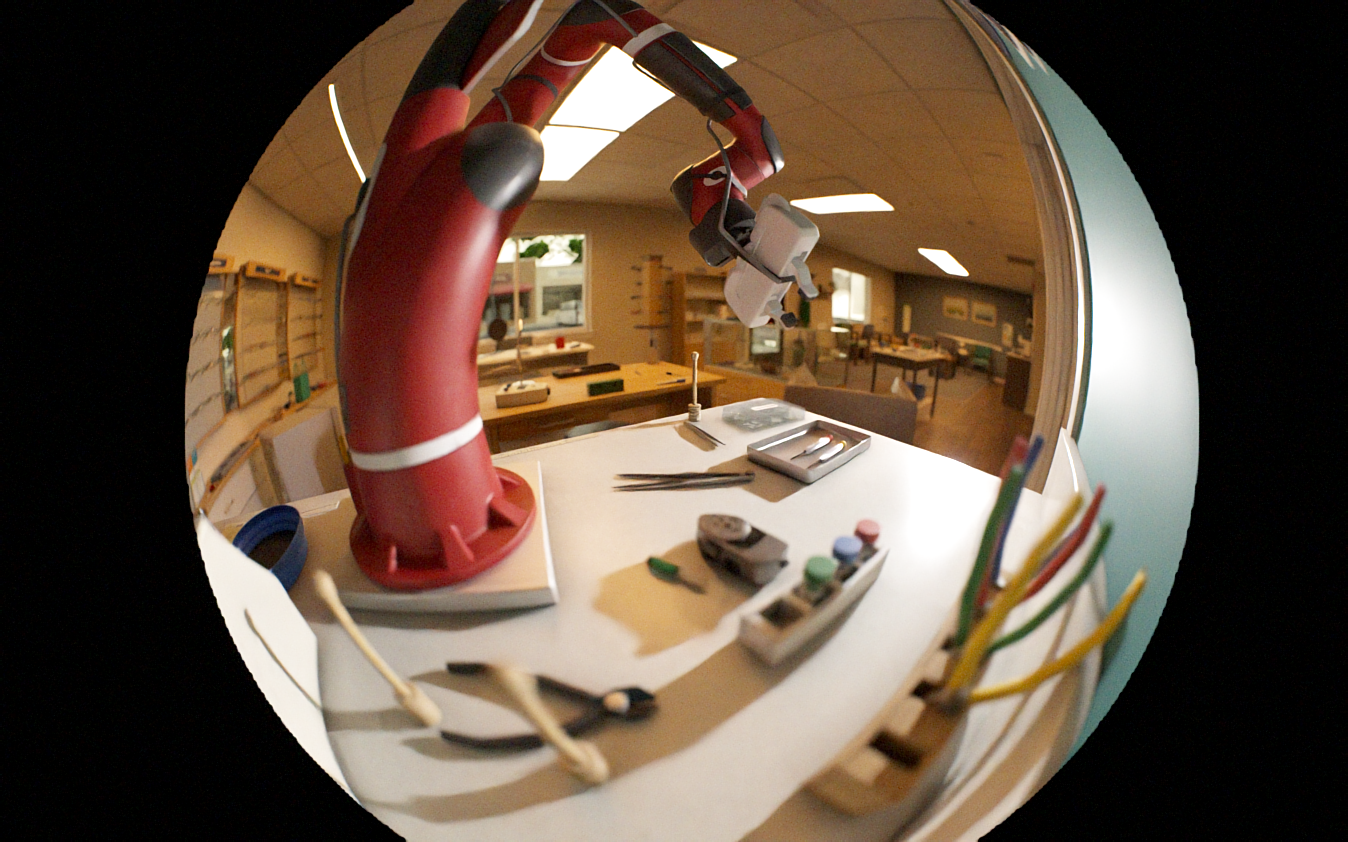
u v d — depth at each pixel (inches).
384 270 6.02
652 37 10.25
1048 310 30.52
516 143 7.40
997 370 262.64
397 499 7.56
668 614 8.73
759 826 2.76
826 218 168.92
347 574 6.52
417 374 7.33
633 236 166.89
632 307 178.77
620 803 3.33
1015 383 165.57
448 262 7.04
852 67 34.19
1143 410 2.09
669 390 62.50
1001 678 4.36
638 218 165.04
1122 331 3.32
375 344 6.36
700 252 19.23
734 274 19.51
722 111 14.93
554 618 8.21
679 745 4.90
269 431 25.77
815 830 2.38
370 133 28.77
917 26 12.87
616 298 172.26
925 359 119.03
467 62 4.76
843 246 247.26
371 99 16.96
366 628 5.58
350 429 6.81
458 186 6.46
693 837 2.58
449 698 4.79
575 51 11.55
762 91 51.85
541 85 12.87
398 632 6.06
